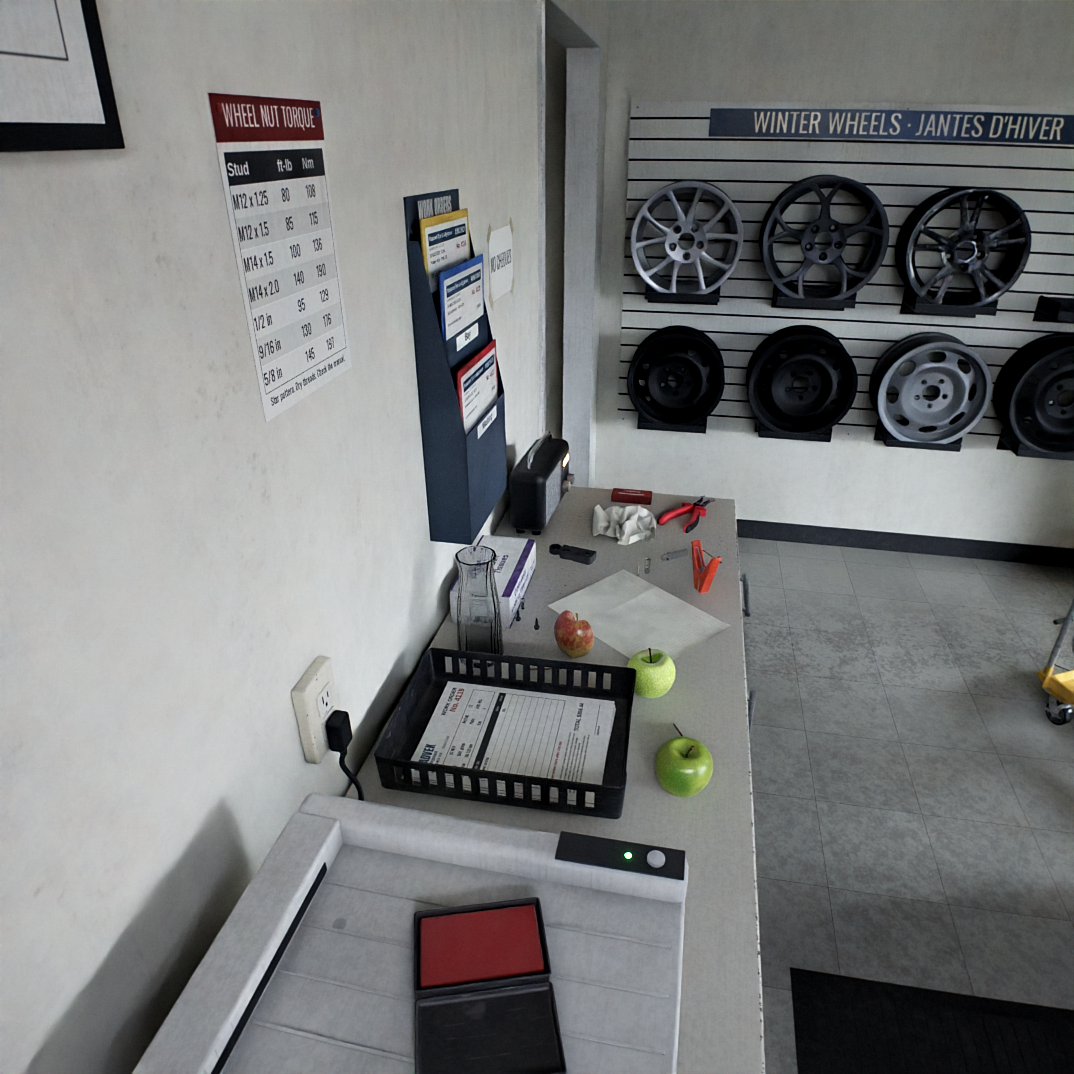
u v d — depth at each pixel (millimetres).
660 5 2706
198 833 702
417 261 1080
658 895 652
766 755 2337
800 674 2697
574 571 1562
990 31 2528
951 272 2744
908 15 2560
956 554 3456
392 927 632
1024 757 2306
